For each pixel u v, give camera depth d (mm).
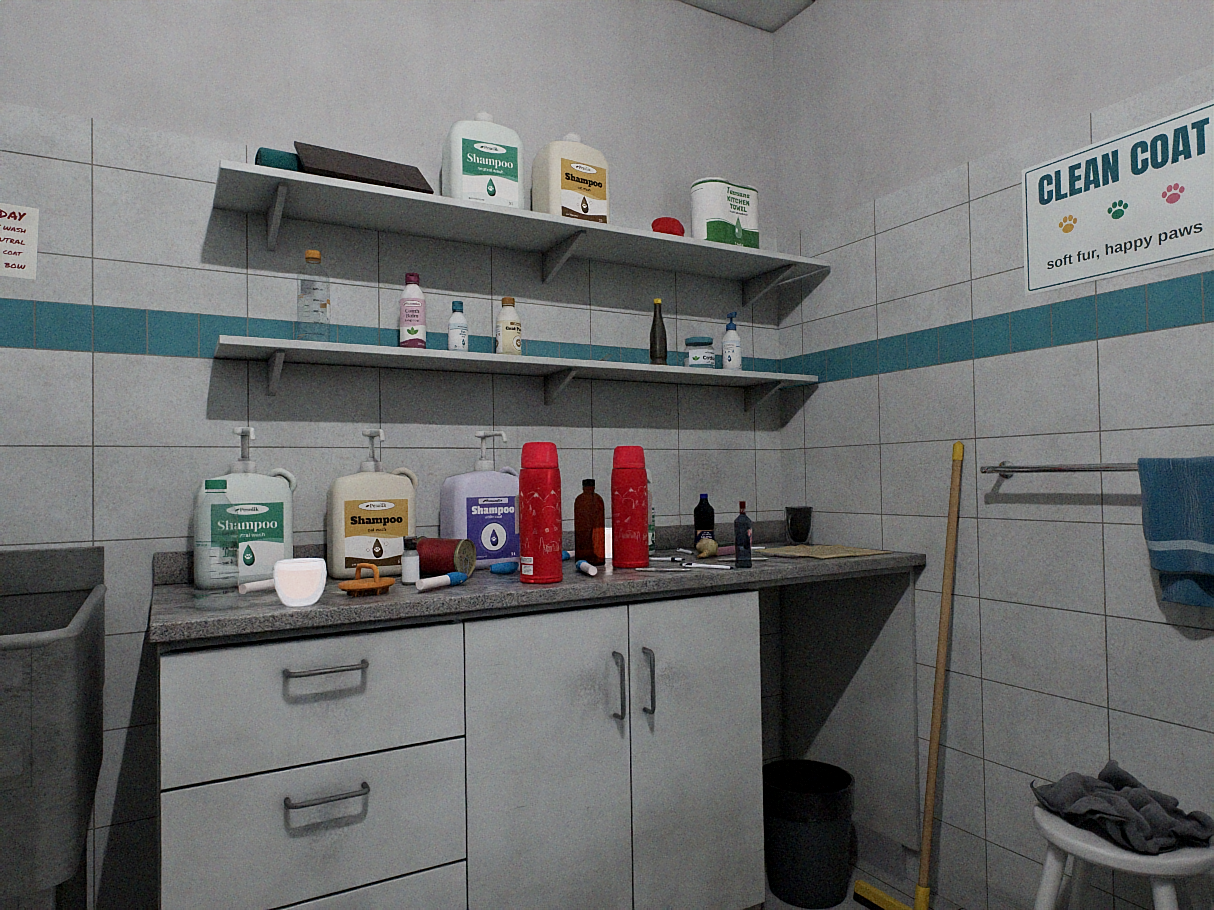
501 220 1887
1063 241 1767
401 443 1967
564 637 1579
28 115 1609
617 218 2296
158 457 1706
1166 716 1590
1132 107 1641
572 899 1573
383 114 1977
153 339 1708
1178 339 1568
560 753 1568
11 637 1075
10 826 1070
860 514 2288
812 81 2463
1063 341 1769
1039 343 1818
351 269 1918
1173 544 1501
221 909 1265
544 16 2207
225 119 1798
